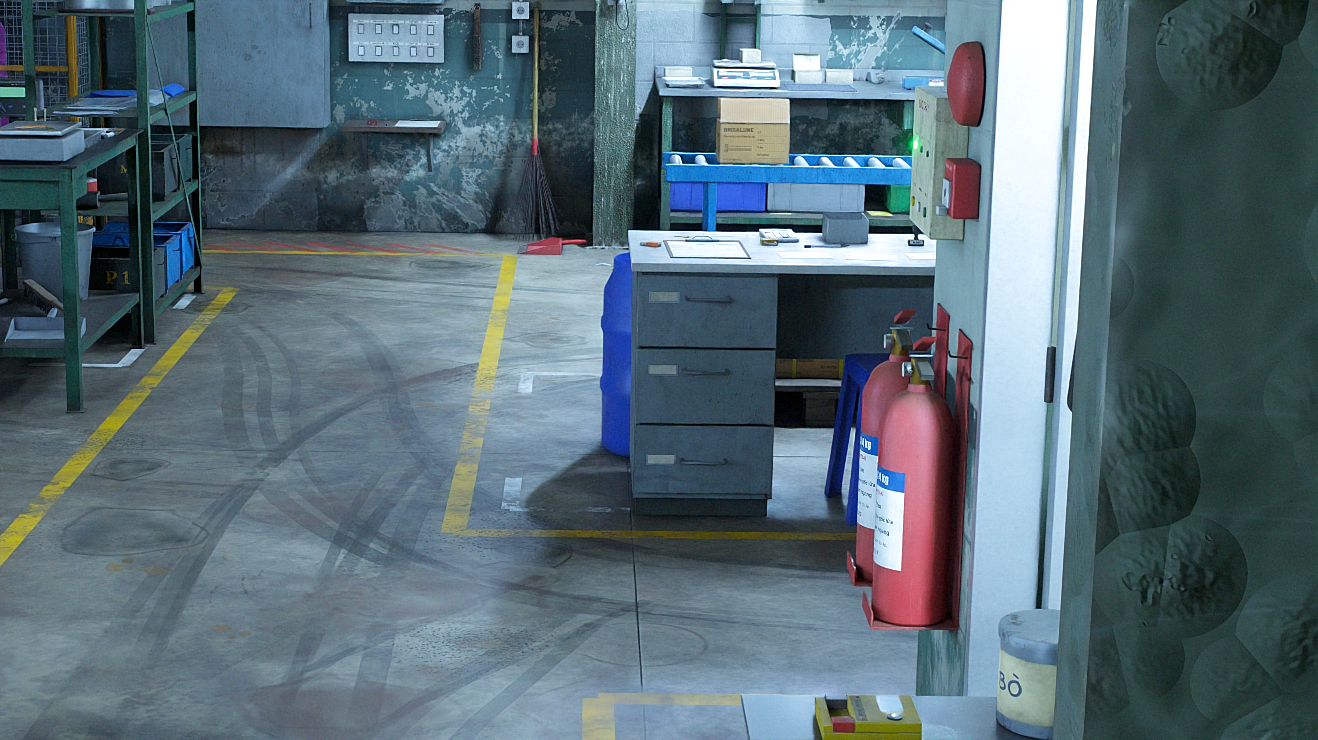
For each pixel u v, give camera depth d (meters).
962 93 3.622
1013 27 3.471
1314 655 0.196
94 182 8.897
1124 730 0.197
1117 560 0.194
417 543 6.161
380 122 11.379
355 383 8.107
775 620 5.571
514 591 5.759
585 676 5.151
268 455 7.071
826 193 11.126
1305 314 0.190
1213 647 0.196
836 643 5.410
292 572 5.882
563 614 5.585
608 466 7.017
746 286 6.300
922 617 3.802
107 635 5.366
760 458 6.406
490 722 4.857
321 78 11.187
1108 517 0.193
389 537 6.212
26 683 5.037
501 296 9.869
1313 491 0.193
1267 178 0.187
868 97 10.864
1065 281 3.524
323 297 9.765
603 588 5.798
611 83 11.047
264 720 4.843
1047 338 3.577
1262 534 0.194
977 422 3.630
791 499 6.678
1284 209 0.188
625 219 11.191
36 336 7.711
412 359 8.533
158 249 8.969
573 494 6.687
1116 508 0.193
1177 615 0.195
